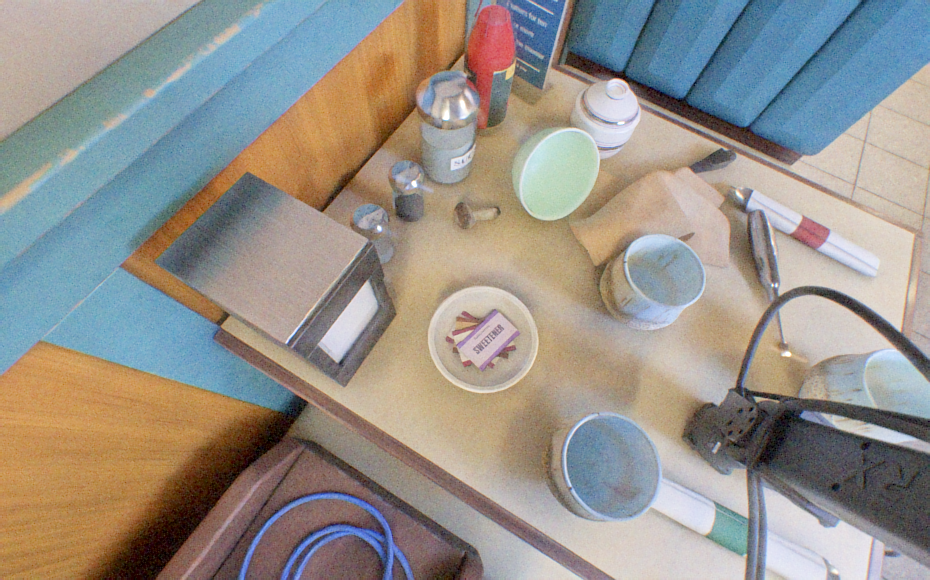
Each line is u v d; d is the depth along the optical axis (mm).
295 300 286
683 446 430
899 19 706
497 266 498
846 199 577
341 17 380
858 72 791
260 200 315
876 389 434
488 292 454
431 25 535
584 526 395
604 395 446
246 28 282
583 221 481
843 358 413
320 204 515
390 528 541
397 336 456
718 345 477
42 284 267
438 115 430
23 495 344
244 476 496
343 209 515
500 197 538
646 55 971
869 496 215
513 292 486
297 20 315
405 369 442
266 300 285
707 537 386
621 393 448
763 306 501
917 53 732
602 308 486
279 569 516
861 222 563
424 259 495
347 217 511
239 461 676
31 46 221
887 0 700
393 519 545
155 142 266
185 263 291
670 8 869
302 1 311
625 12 915
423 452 411
